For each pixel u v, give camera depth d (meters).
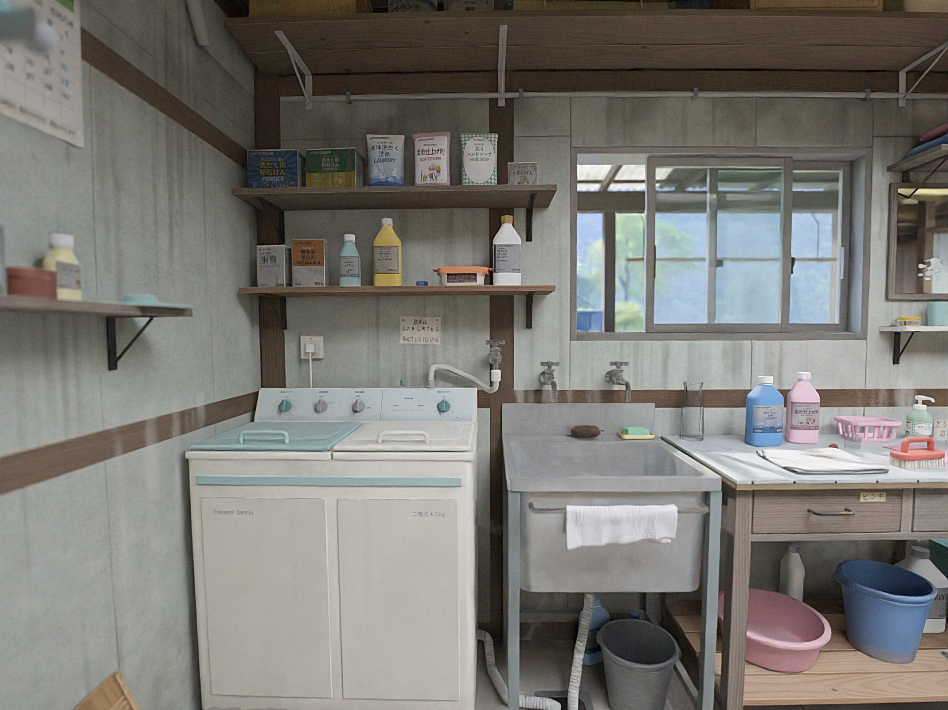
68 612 0.947
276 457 1.274
